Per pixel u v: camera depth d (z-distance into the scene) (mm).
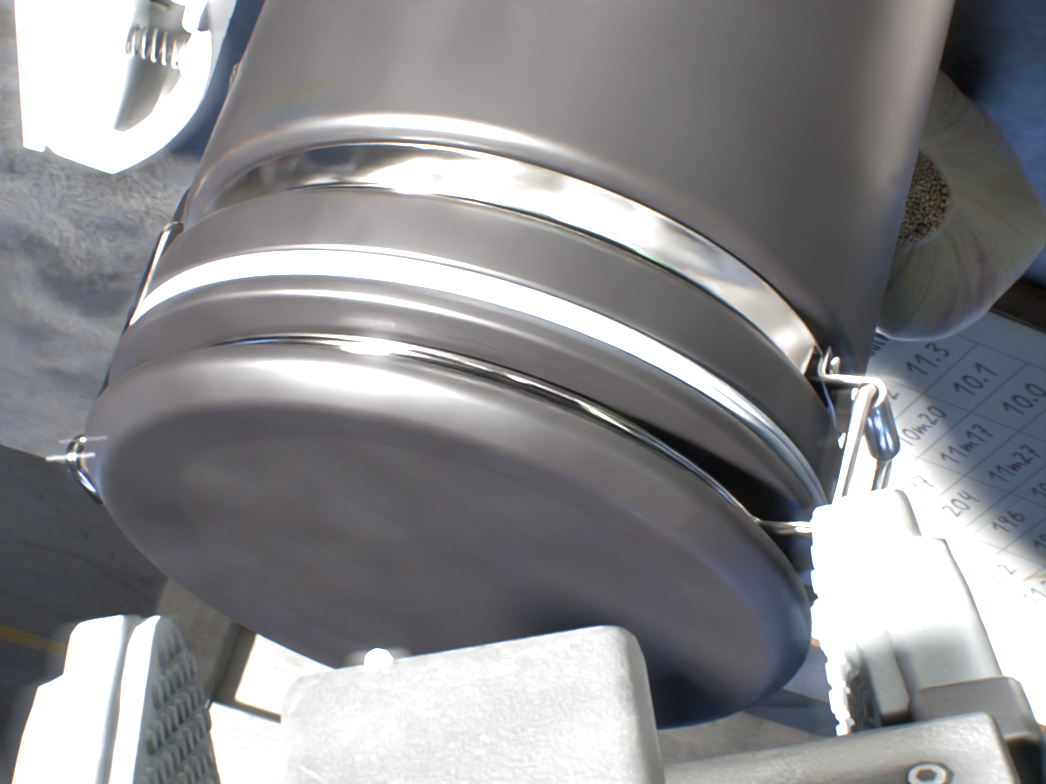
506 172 327
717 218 330
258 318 325
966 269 487
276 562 368
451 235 319
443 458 320
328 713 210
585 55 332
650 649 358
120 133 551
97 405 341
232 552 369
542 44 333
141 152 554
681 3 339
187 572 378
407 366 309
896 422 631
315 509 346
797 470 333
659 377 316
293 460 334
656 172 328
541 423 308
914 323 491
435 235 319
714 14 340
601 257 320
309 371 312
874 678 250
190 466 345
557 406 309
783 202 338
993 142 494
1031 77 502
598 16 335
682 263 329
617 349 315
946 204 483
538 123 327
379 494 336
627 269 321
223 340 329
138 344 344
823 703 2009
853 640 261
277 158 344
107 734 262
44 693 272
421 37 337
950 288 488
